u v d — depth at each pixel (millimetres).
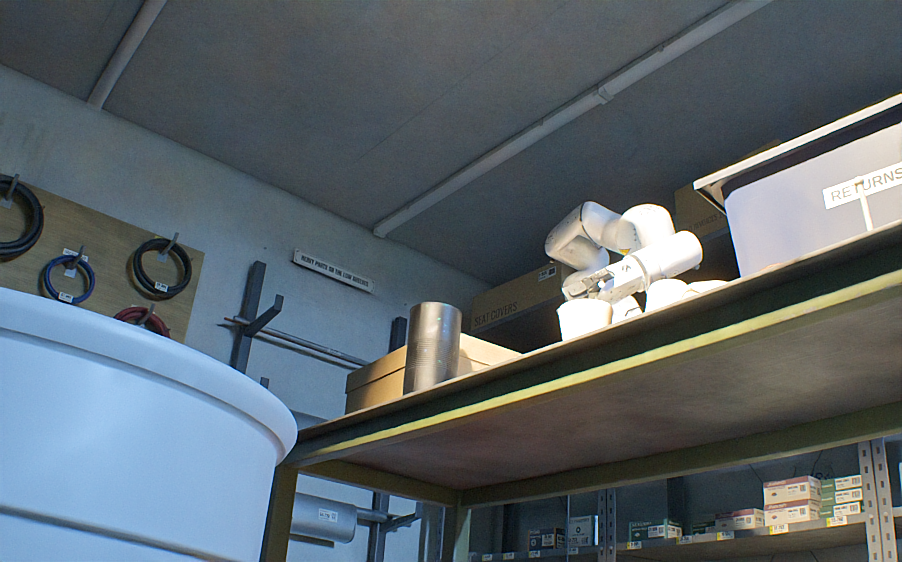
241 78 2964
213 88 3028
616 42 2646
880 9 2356
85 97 3116
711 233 2799
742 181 1045
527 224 3804
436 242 4035
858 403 1169
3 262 2683
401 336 3783
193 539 591
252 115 3173
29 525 506
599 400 1227
